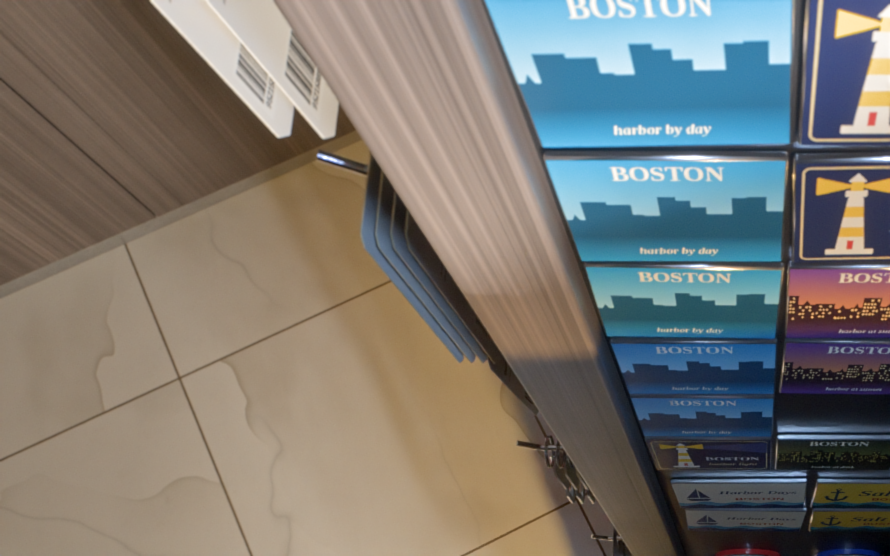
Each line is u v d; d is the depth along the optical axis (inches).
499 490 66.49
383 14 6.53
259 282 70.32
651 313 11.74
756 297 11.32
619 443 15.83
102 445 67.20
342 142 72.45
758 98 7.83
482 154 8.08
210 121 62.67
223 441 67.30
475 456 67.09
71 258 69.71
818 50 7.29
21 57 53.02
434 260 14.59
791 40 7.20
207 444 67.27
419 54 6.91
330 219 71.61
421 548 65.46
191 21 8.96
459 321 16.36
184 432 67.45
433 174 8.36
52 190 61.49
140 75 57.41
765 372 13.60
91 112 58.00
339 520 65.93
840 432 16.57
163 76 58.20
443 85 7.23
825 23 7.02
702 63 7.43
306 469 66.82
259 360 68.81
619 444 15.88
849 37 7.15
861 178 8.94
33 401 67.99
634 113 8.02
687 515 22.11
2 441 67.25
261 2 9.26
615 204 9.37
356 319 69.62
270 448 67.19
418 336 69.31
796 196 9.23
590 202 9.34
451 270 10.05
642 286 11.05
